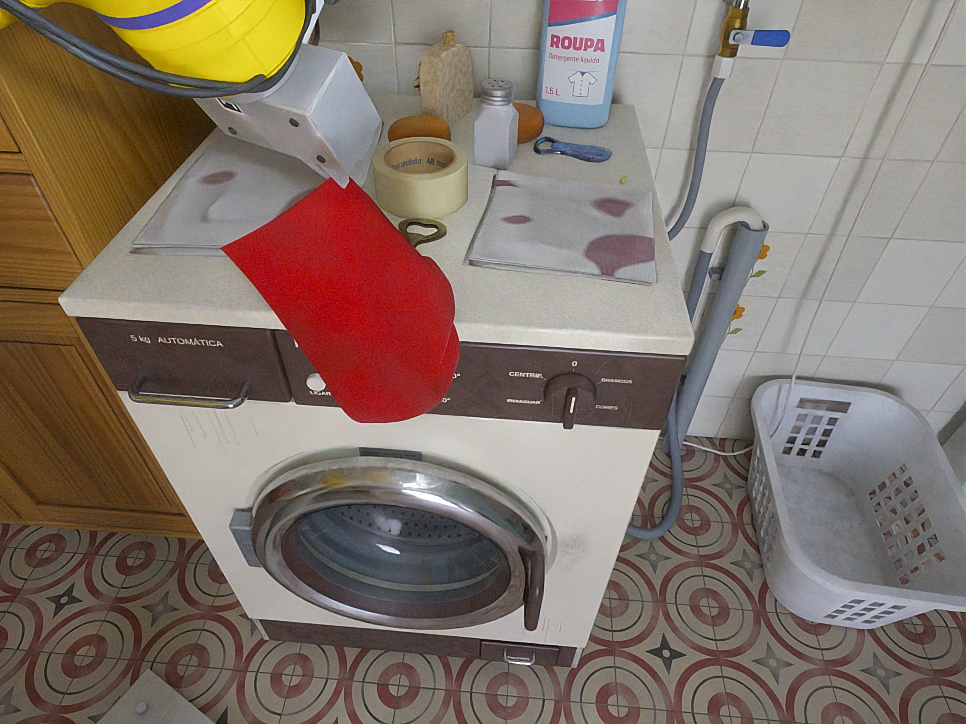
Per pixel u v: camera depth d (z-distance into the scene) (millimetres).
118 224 755
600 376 589
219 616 1211
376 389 583
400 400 569
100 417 937
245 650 1165
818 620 1202
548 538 827
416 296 528
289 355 605
